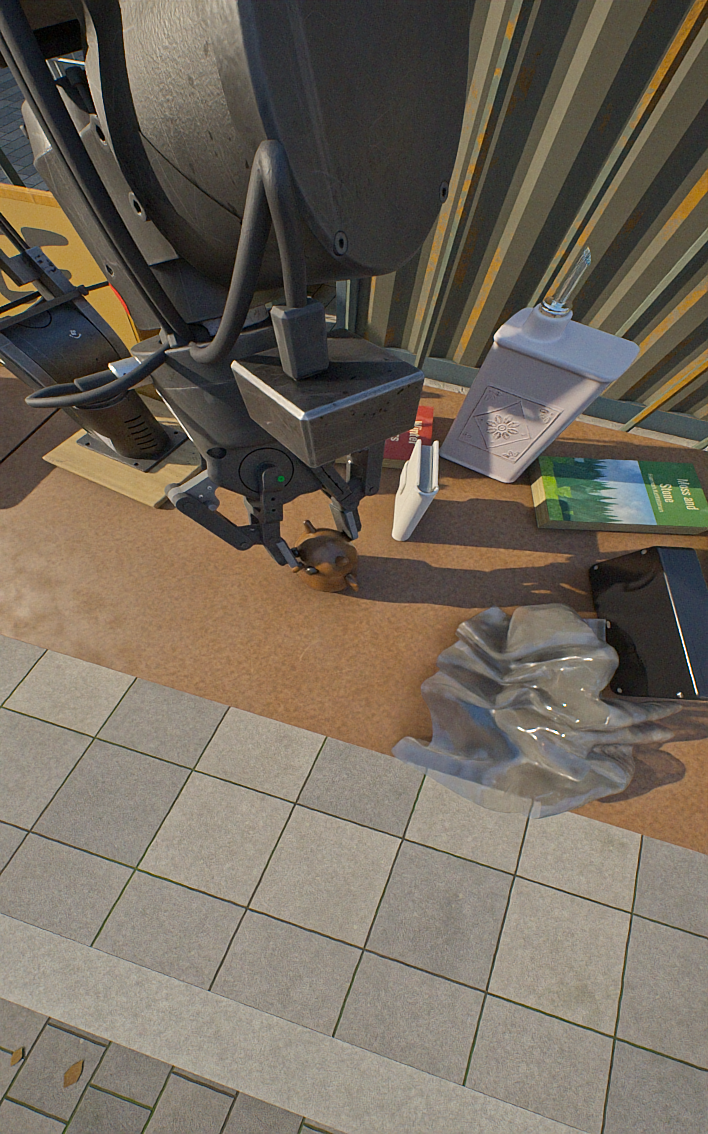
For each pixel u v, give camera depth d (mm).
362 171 67
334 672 319
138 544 359
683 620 262
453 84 68
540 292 368
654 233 889
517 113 770
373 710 309
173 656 320
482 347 1284
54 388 125
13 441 401
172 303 109
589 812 286
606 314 1077
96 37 61
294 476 196
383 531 375
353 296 429
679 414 1317
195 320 113
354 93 59
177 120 61
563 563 368
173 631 328
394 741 300
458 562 364
